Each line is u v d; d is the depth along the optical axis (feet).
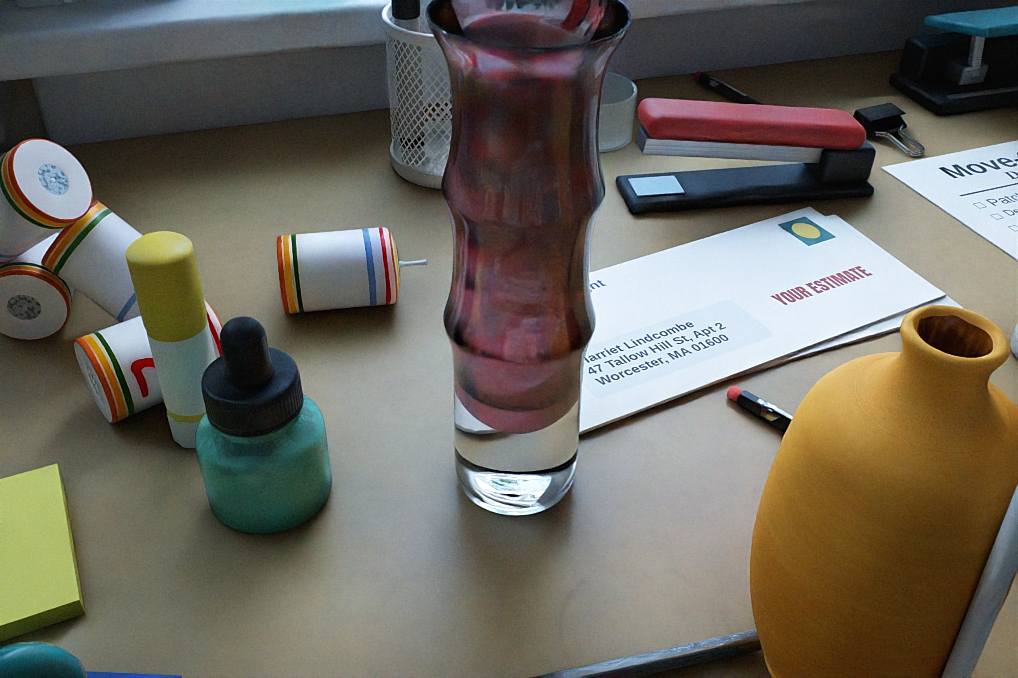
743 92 2.424
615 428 1.439
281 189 1.996
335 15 2.032
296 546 1.253
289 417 1.206
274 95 2.266
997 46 2.404
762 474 1.369
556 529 1.282
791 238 1.850
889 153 2.170
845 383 0.917
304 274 1.571
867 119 2.199
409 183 2.024
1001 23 2.203
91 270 1.496
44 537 1.224
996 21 2.230
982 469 0.833
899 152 2.174
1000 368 1.567
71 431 1.416
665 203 1.935
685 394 1.492
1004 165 2.124
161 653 1.124
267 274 1.748
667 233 1.882
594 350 1.566
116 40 1.928
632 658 1.101
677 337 1.597
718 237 1.848
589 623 1.166
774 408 1.439
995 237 1.882
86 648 1.128
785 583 0.959
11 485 1.294
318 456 1.253
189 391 1.325
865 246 1.831
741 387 1.519
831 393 0.917
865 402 0.886
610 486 1.346
